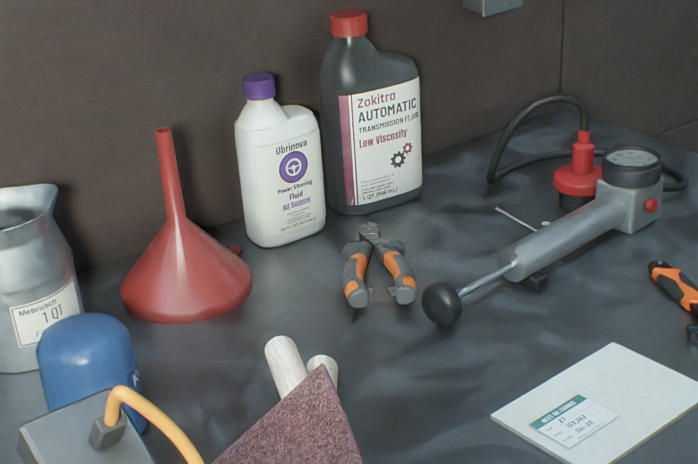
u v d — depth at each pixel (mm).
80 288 1072
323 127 1145
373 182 1152
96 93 1035
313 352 940
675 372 869
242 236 1147
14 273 901
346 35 1082
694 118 1575
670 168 1203
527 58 1338
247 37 1104
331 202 1183
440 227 1133
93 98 1035
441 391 876
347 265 1027
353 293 969
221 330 983
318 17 1143
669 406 831
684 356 895
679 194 1162
